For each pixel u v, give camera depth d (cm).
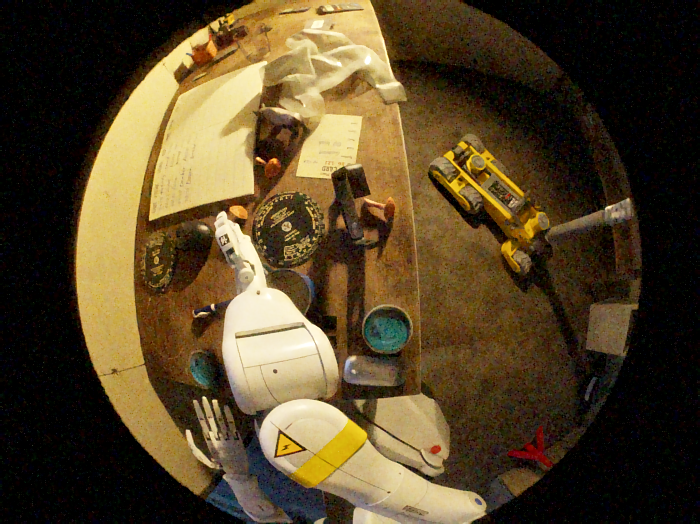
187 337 47.5
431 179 126.8
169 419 49.7
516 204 102.2
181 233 45.7
